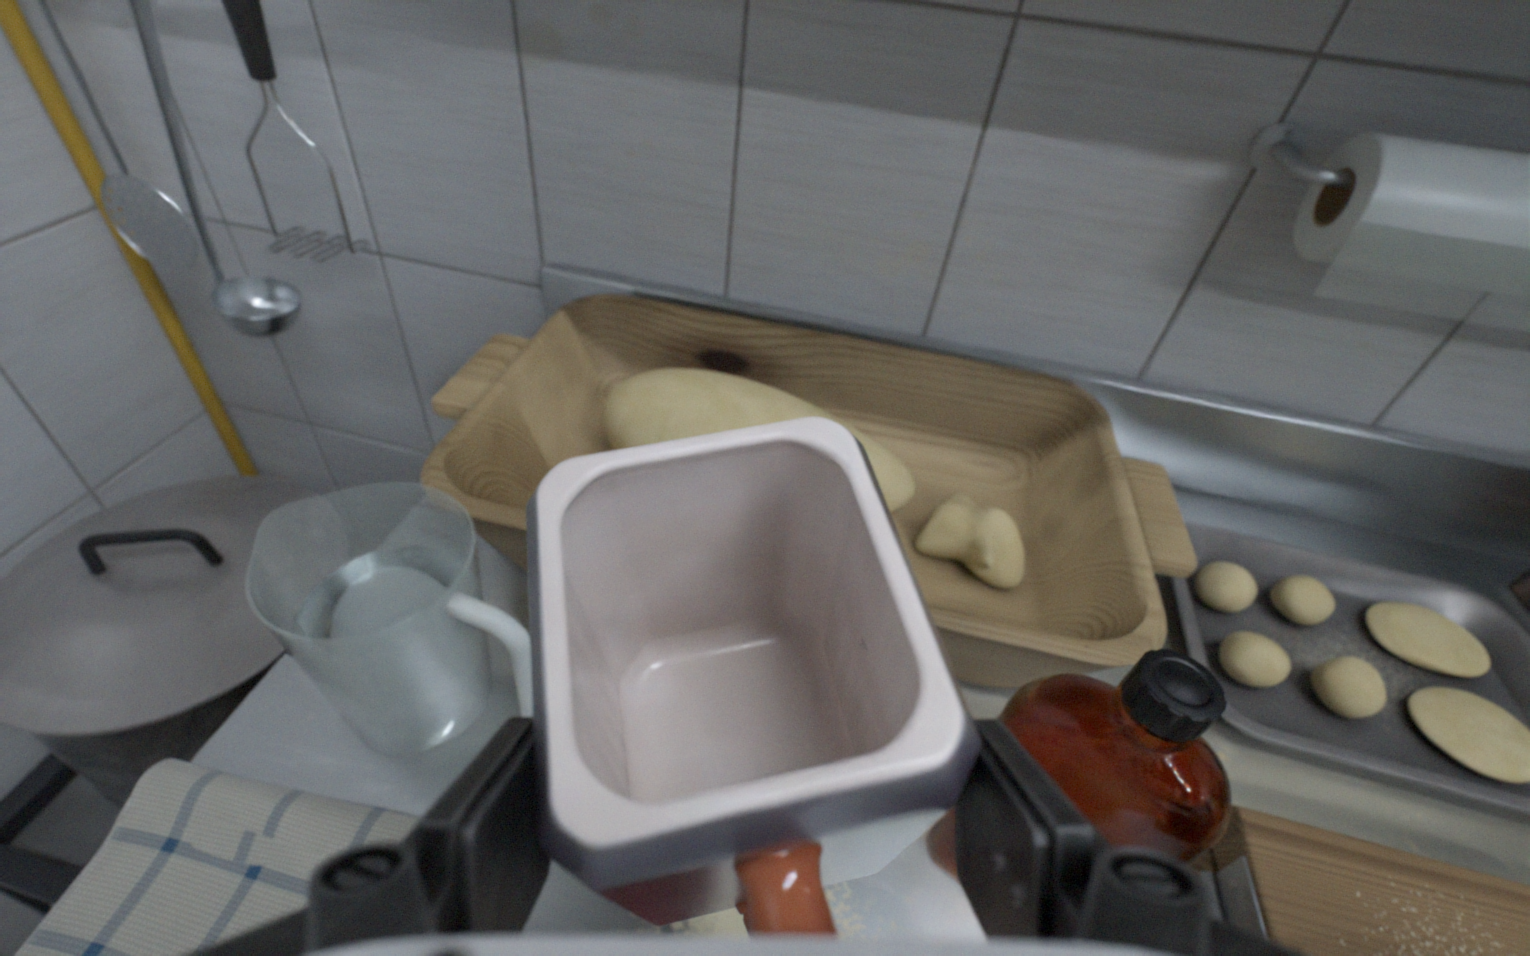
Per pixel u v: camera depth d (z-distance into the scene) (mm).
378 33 631
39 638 624
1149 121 526
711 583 203
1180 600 553
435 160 697
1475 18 448
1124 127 533
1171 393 634
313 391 967
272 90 596
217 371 992
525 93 633
